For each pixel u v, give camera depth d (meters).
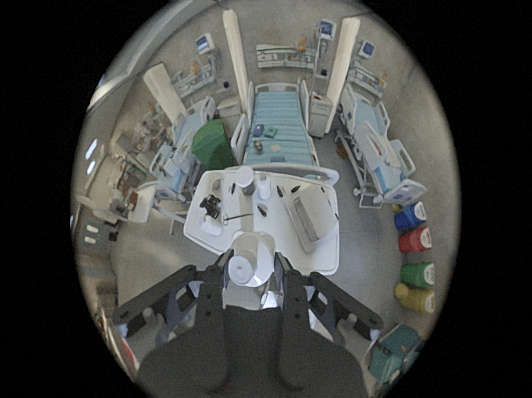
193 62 0.746
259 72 1.193
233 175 0.551
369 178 1.470
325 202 0.358
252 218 0.454
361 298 0.840
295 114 1.255
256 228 0.437
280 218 0.442
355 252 1.093
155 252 1.362
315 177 0.861
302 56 0.837
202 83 1.187
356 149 1.071
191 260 1.285
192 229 0.464
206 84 1.255
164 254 1.339
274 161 0.897
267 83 1.376
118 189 2.106
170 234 1.473
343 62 0.597
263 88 1.468
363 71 0.621
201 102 1.469
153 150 2.377
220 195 0.514
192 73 0.934
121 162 1.818
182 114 1.478
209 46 0.542
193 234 0.456
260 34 0.615
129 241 1.537
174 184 1.043
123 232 1.726
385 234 1.060
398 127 0.794
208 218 0.358
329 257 0.361
